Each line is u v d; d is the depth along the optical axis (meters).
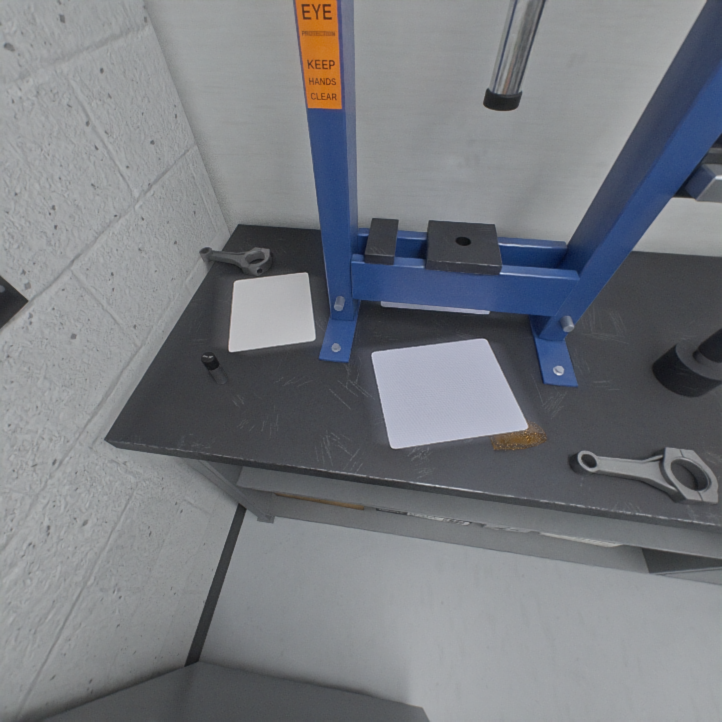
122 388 0.651
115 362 0.628
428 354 0.660
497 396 0.601
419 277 0.582
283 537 1.276
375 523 1.165
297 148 0.771
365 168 0.786
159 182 0.691
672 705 0.993
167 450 0.564
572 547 1.112
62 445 0.541
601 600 1.144
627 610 1.127
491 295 0.591
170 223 0.736
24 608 0.507
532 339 0.683
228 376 0.642
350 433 0.568
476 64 0.611
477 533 1.141
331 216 0.520
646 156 0.417
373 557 1.231
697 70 0.354
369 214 0.878
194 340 0.697
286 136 0.754
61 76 0.481
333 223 0.530
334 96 0.394
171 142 0.713
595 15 0.542
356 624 1.117
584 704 0.997
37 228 0.470
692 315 0.715
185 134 0.755
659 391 0.606
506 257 0.618
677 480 0.490
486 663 1.054
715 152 0.390
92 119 0.534
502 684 1.025
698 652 1.061
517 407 0.588
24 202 0.451
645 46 0.562
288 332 0.702
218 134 0.771
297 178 0.828
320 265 0.836
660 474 0.505
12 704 0.504
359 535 1.275
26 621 0.512
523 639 1.087
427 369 0.639
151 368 0.656
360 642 1.090
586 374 0.631
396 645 1.084
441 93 0.652
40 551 0.523
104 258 0.581
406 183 0.800
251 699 0.738
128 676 0.754
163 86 0.675
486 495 0.513
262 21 0.605
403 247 0.632
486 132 0.694
